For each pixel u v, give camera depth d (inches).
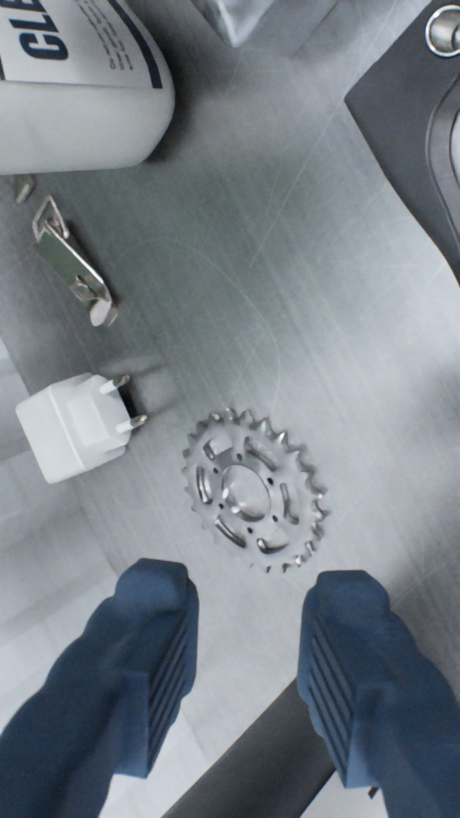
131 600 5.84
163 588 5.81
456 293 7.67
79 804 4.14
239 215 9.30
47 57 7.42
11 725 4.31
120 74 8.25
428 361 8.13
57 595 15.30
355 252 8.33
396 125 6.93
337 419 9.21
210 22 7.32
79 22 8.02
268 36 7.41
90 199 11.13
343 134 8.00
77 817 4.12
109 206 10.89
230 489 10.96
